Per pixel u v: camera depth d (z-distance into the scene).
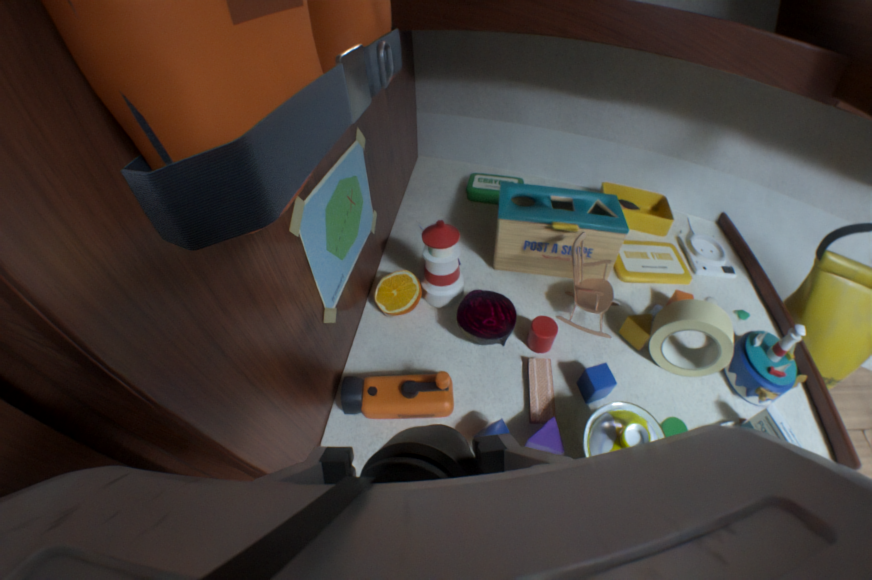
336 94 0.185
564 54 0.592
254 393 0.267
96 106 0.113
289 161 0.147
